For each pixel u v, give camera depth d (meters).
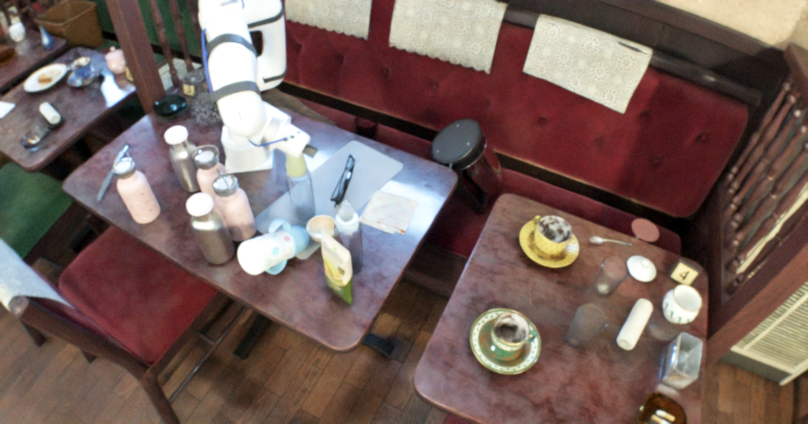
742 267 1.225
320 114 1.727
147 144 1.242
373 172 1.204
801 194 0.991
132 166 0.944
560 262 1.018
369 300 0.944
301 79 1.775
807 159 0.970
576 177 1.511
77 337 0.831
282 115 0.822
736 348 1.451
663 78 1.212
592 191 1.617
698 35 1.144
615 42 1.220
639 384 0.837
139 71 1.298
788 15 0.984
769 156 1.037
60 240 1.752
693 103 1.196
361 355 1.523
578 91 1.327
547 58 1.317
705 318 0.945
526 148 1.522
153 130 1.287
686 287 0.928
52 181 1.445
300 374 1.462
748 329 0.906
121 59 1.474
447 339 0.893
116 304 1.136
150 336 1.097
